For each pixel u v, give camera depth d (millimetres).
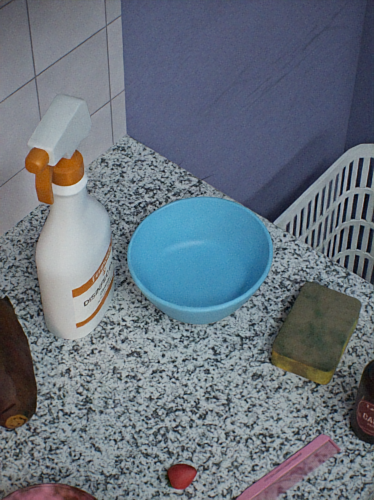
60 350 1100
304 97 1694
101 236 1050
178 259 1164
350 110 1881
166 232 1159
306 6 1536
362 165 1948
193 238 1172
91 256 1037
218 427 1044
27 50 1065
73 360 1093
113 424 1045
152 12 1227
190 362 1092
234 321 1126
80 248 1023
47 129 920
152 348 1103
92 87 1192
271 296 1147
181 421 1048
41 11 1051
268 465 1017
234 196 1671
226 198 1236
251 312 1133
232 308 1075
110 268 1105
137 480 1006
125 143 1292
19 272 1165
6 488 998
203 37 1348
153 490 1000
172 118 1391
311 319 1088
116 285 1155
